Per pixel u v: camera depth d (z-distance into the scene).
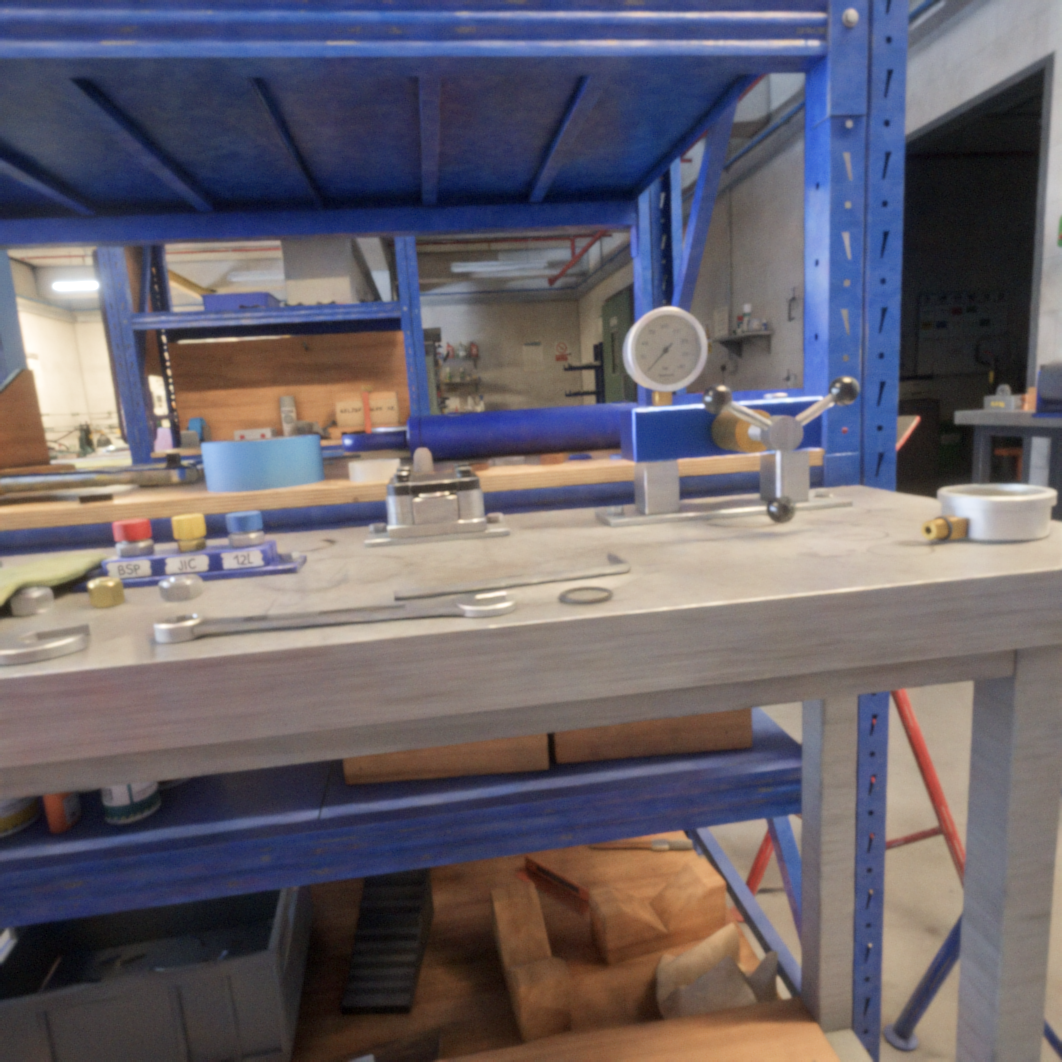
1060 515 2.769
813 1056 0.757
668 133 1.054
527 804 0.791
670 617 0.377
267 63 0.647
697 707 0.446
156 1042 0.907
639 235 1.344
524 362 11.083
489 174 1.190
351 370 3.419
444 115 0.937
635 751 0.869
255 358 3.351
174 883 0.752
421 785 0.841
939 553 0.454
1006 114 5.888
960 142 6.468
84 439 8.713
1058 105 2.677
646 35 0.678
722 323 5.829
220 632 0.384
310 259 3.393
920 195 7.032
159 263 3.240
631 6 0.672
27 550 0.679
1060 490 2.750
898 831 1.610
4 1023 0.867
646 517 0.619
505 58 0.666
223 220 1.247
